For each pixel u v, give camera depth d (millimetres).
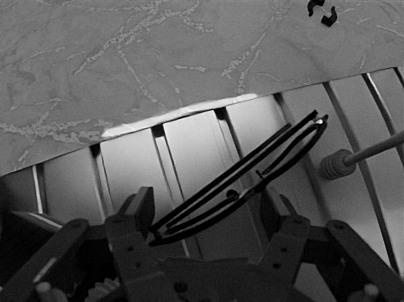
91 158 184
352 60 216
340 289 83
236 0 228
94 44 208
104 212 176
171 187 192
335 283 89
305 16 227
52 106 191
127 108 193
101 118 190
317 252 100
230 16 221
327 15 230
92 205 174
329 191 183
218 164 185
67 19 216
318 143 193
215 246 170
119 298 64
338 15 231
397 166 191
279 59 210
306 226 100
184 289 70
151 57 206
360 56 218
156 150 187
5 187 173
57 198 174
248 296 57
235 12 223
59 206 172
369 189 193
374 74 215
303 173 186
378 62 218
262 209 146
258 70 206
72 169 180
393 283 63
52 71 200
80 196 175
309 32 221
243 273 77
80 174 179
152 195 147
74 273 96
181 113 193
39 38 210
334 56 215
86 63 203
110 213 185
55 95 194
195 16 219
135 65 203
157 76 201
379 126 200
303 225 101
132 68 202
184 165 184
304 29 222
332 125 198
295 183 184
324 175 183
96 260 102
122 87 197
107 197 188
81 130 187
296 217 105
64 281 79
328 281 93
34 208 171
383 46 225
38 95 194
